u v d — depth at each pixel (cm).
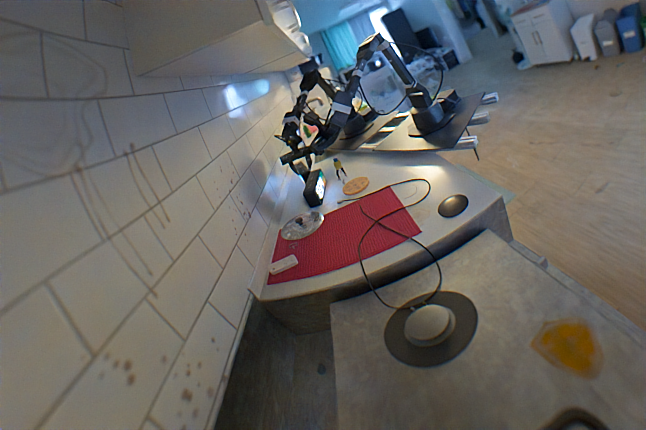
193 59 46.7
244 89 102.9
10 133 8.6
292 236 49.7
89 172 17.5
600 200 40.2
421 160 67.8
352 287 27.4
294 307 24.8
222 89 79.7
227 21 42.8
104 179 19.3
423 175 58.7
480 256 23.2
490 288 14.8
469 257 24.4
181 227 26.8
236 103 85.9
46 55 19.0
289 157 88.6
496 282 15.3
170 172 34.1
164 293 12.6
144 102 37.9
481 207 33.9
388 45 87.2
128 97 34.0
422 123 82.1
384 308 19.9
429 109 82.1
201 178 41.9
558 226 47.9
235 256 32.6
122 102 31.9
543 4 195.4
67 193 12.0
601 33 134.8
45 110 15.4
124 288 8.7
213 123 61.4
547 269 14.9
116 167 22.9
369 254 34.8
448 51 491.9
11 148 7.9
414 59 610.8
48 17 21.2
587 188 53.2
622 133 59.3
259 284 29.8
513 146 136.8
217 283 22.2
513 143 140.2
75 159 16.5
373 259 33.0
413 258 29.7
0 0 12.3
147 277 12.9
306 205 67.8
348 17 700.3
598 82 117.3
